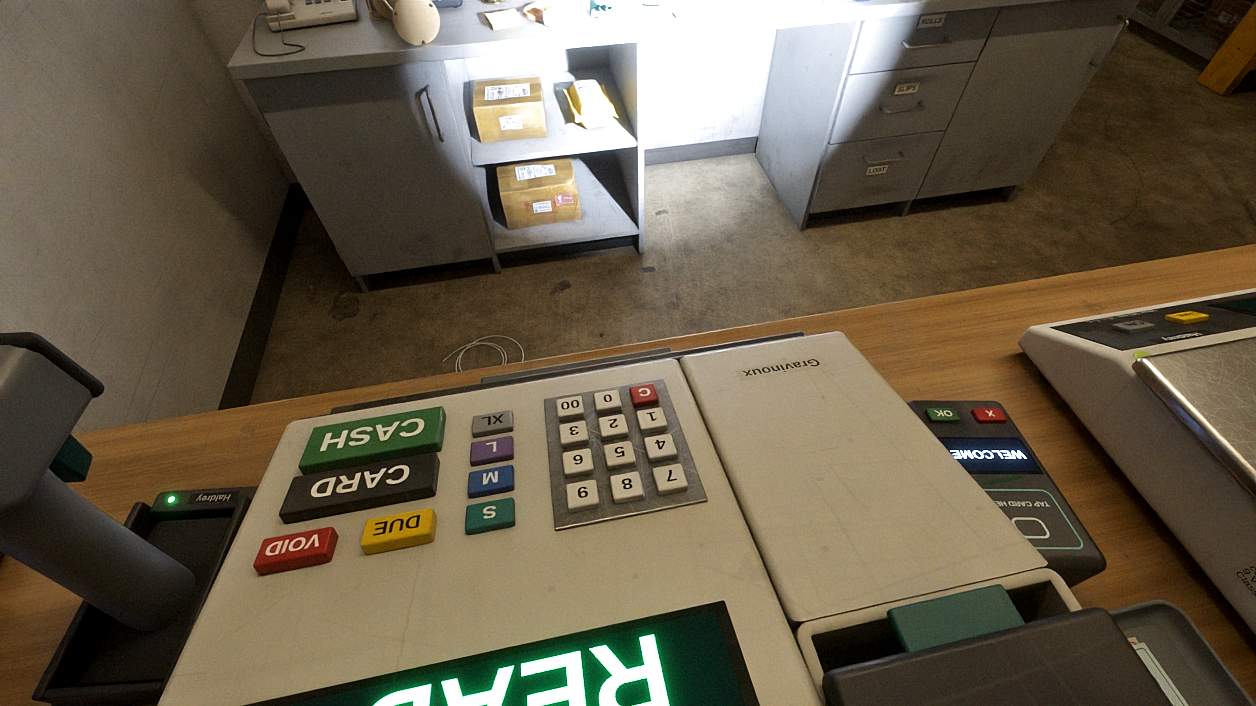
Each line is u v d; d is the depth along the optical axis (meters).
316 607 0.228
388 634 0.217
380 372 1.658
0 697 0.348
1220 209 2.104
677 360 0.377
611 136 1.666
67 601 0.383
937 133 1.807
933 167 1.913
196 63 1.603
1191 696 0.339
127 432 0.467
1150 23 2.958
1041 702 0.183
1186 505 0.379
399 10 1.233
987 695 0.184
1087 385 0.437
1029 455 0.408
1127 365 0.406
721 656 0.201
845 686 0.186
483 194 1.763
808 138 1.868
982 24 1.552
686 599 0.221
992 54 1.629
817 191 1.893
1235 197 2.149
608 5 1.376
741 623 0.212
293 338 1.744
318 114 1.387
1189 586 0.383
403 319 1.790
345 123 1.417
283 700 0.199
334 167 1.498
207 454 0.453
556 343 1.722
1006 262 1.932
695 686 0.194
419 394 0.376
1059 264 1.923
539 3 1.426
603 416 0.307
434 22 1.285
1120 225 2.051
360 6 1.452
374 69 1.335
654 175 2.275
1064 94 1.788
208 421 0.473
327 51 1.286
